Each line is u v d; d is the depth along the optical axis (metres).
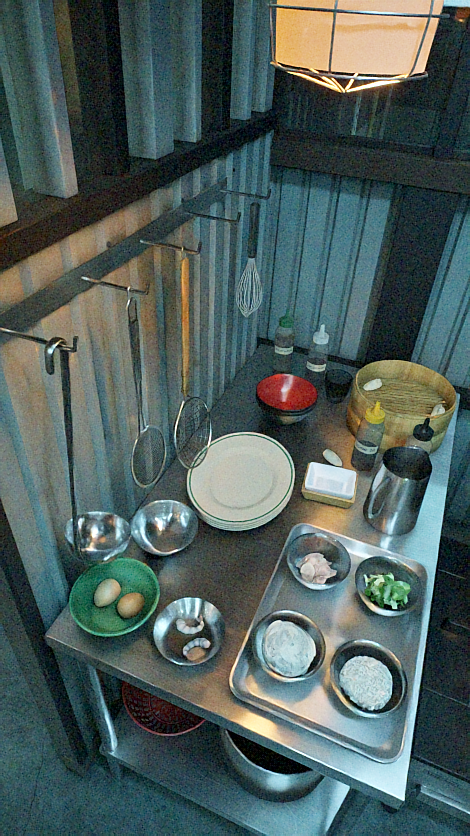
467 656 1.397
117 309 0.987
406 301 1.591
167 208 1.057
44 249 0.761
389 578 1.033
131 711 1.427
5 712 1.614
